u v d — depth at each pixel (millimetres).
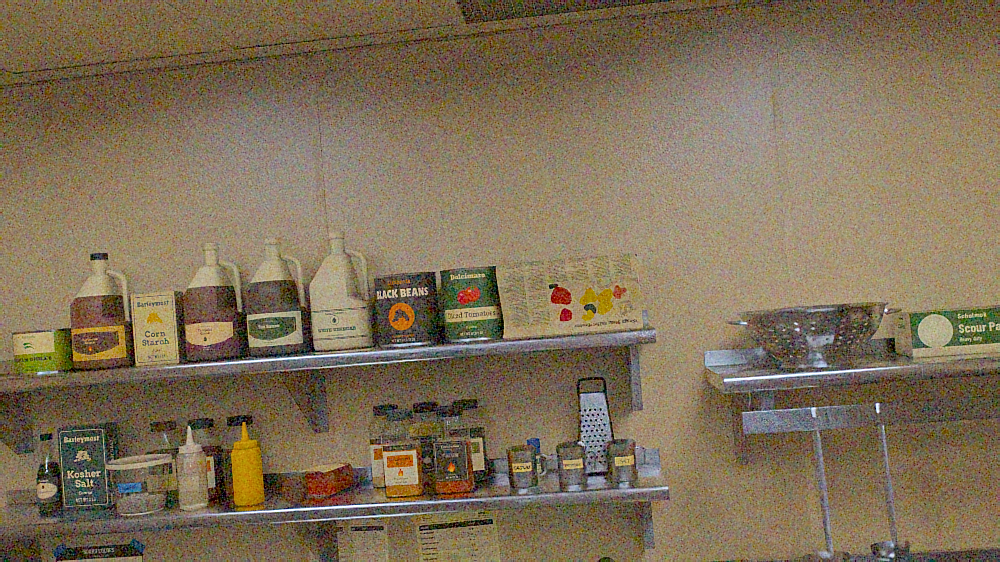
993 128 2367
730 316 2426
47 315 2611
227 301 2427
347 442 2522
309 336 2397
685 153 2442
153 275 2582
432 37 2487
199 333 2353
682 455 2433
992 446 2358
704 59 2441
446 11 2282
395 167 2518
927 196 2381
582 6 2329
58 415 2604
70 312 2408
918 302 2380
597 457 2348
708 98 2438
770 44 2422
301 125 2546
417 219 2511
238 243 2559
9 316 2622
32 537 2292
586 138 2468
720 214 2431
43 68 2489
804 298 2408
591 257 2251
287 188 2547
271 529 2540
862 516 2387
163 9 2107
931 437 2373
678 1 2341
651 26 2455
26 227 2620
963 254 2370
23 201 2622
